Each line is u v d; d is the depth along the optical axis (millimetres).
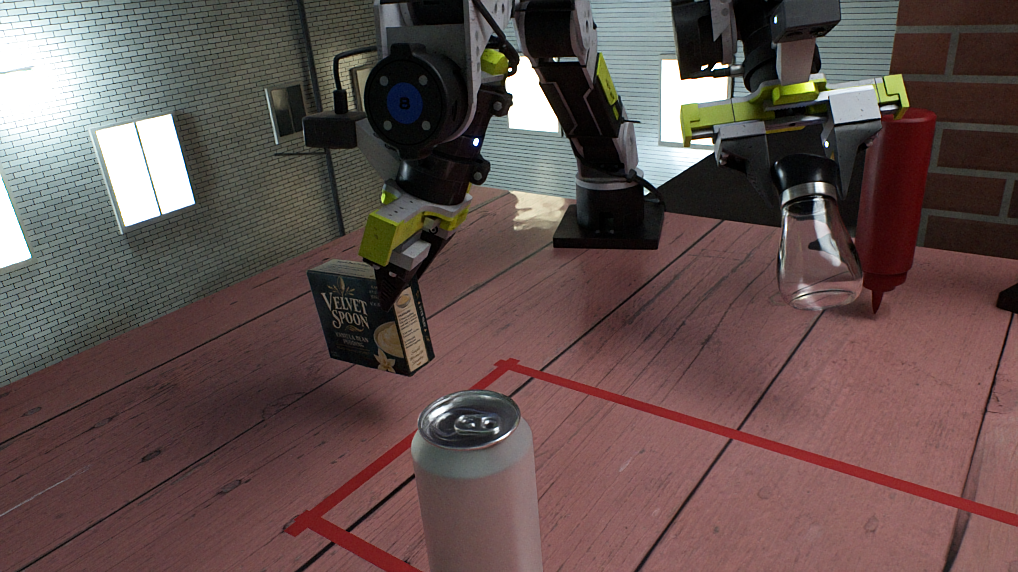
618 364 751
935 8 1209
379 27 519
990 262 897
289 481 623
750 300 855
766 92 656
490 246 1069
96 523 595
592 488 587
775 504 556
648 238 1008
